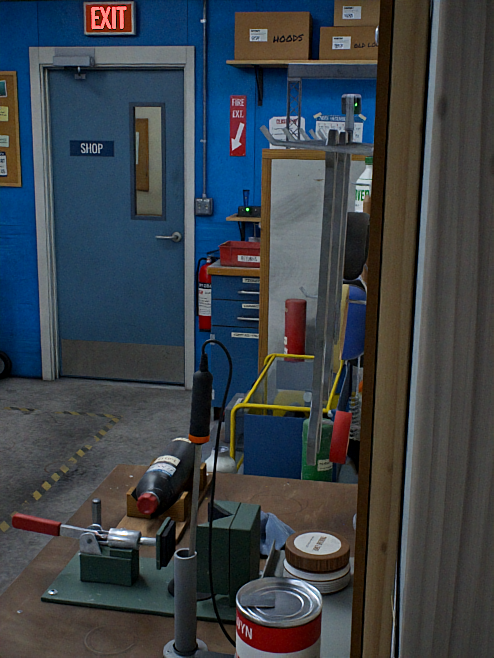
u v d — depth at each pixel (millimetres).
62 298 5719
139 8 5134
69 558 1570
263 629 574
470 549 282
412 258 444
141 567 1526
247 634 584
